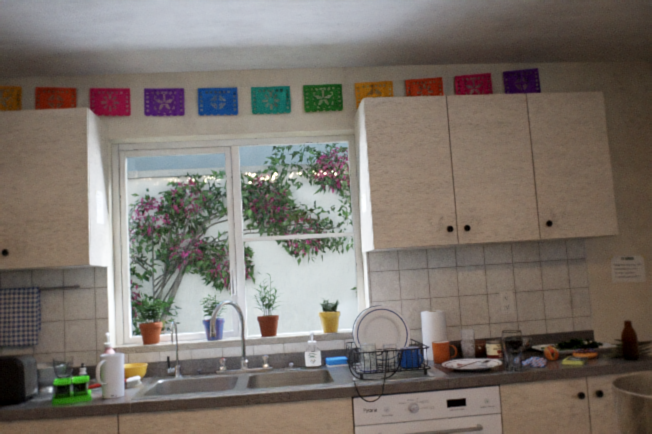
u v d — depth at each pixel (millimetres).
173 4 2238
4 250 2454
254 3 2274
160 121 2927
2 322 2705
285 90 2984
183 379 2659
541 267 3015
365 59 2949
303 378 2703
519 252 3013
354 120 2986
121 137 2902
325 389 2254
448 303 2953
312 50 2790
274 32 2557
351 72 3039
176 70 2940
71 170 2540
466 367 2497
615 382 520
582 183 2738
